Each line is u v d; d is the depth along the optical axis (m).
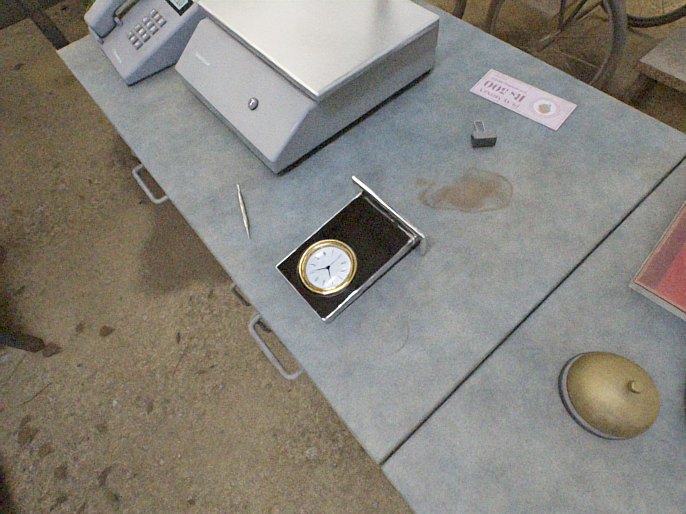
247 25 0.541
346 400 0.391
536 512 0.334
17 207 1.709
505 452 0.357
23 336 1.302
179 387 1.269
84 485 1.151
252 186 0.535
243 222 0.507
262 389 1.244
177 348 1.334
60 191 1.732
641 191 0.479
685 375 0.375
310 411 1.199
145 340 1.359
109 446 1.200
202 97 0.587
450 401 0.382
